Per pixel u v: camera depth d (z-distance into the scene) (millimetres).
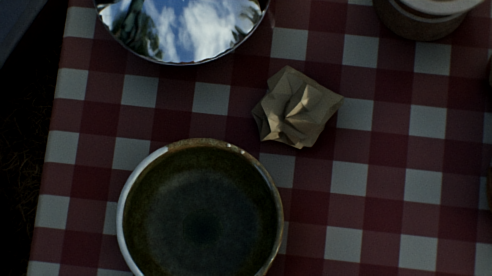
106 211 848
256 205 827
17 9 1676
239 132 859
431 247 835
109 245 842
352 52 872
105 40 879
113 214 847
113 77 872
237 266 820
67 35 883
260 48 874
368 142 855
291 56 872
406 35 866
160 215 832
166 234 829
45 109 1791
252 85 868
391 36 874
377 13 876
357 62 870
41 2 1680
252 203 829
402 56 870
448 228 838
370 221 841
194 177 836
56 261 840
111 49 877
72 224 846
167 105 866
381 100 862
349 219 841
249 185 828
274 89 833
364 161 851
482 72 865
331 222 841
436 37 866
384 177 848
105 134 862
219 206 833
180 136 860
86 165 856
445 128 856
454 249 834
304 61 871
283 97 833
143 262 813
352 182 848
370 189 846
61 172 856
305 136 835
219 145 782
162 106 866
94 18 884
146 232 826
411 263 833
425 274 830
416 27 839
